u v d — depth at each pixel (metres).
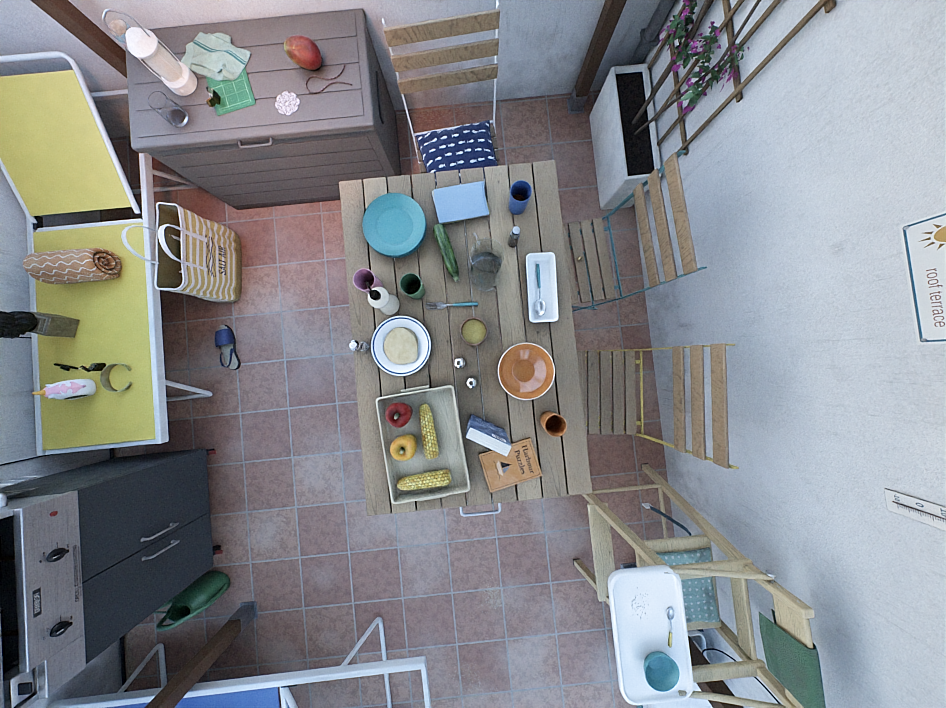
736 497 1.241
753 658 0.996
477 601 1.682
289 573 1.689
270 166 1.431
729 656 1.277
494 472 0.968
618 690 1.663
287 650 1.674
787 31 0.888
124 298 1.432
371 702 1.663
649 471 1.623
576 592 1.683
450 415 0.979
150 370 1.412
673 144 1.400
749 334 1.109
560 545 1.693
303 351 1.736
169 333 1.741
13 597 1.032
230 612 1.682
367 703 1.662
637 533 1.695
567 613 1.679
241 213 1.767
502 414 0.986
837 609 0.909
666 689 0.926
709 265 1.261
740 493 1.219
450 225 1.010
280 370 1.732
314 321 1.742
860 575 0.842
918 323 0.682
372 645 1.674
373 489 0.978
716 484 1.343
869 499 0.805
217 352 1.736
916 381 0.697
